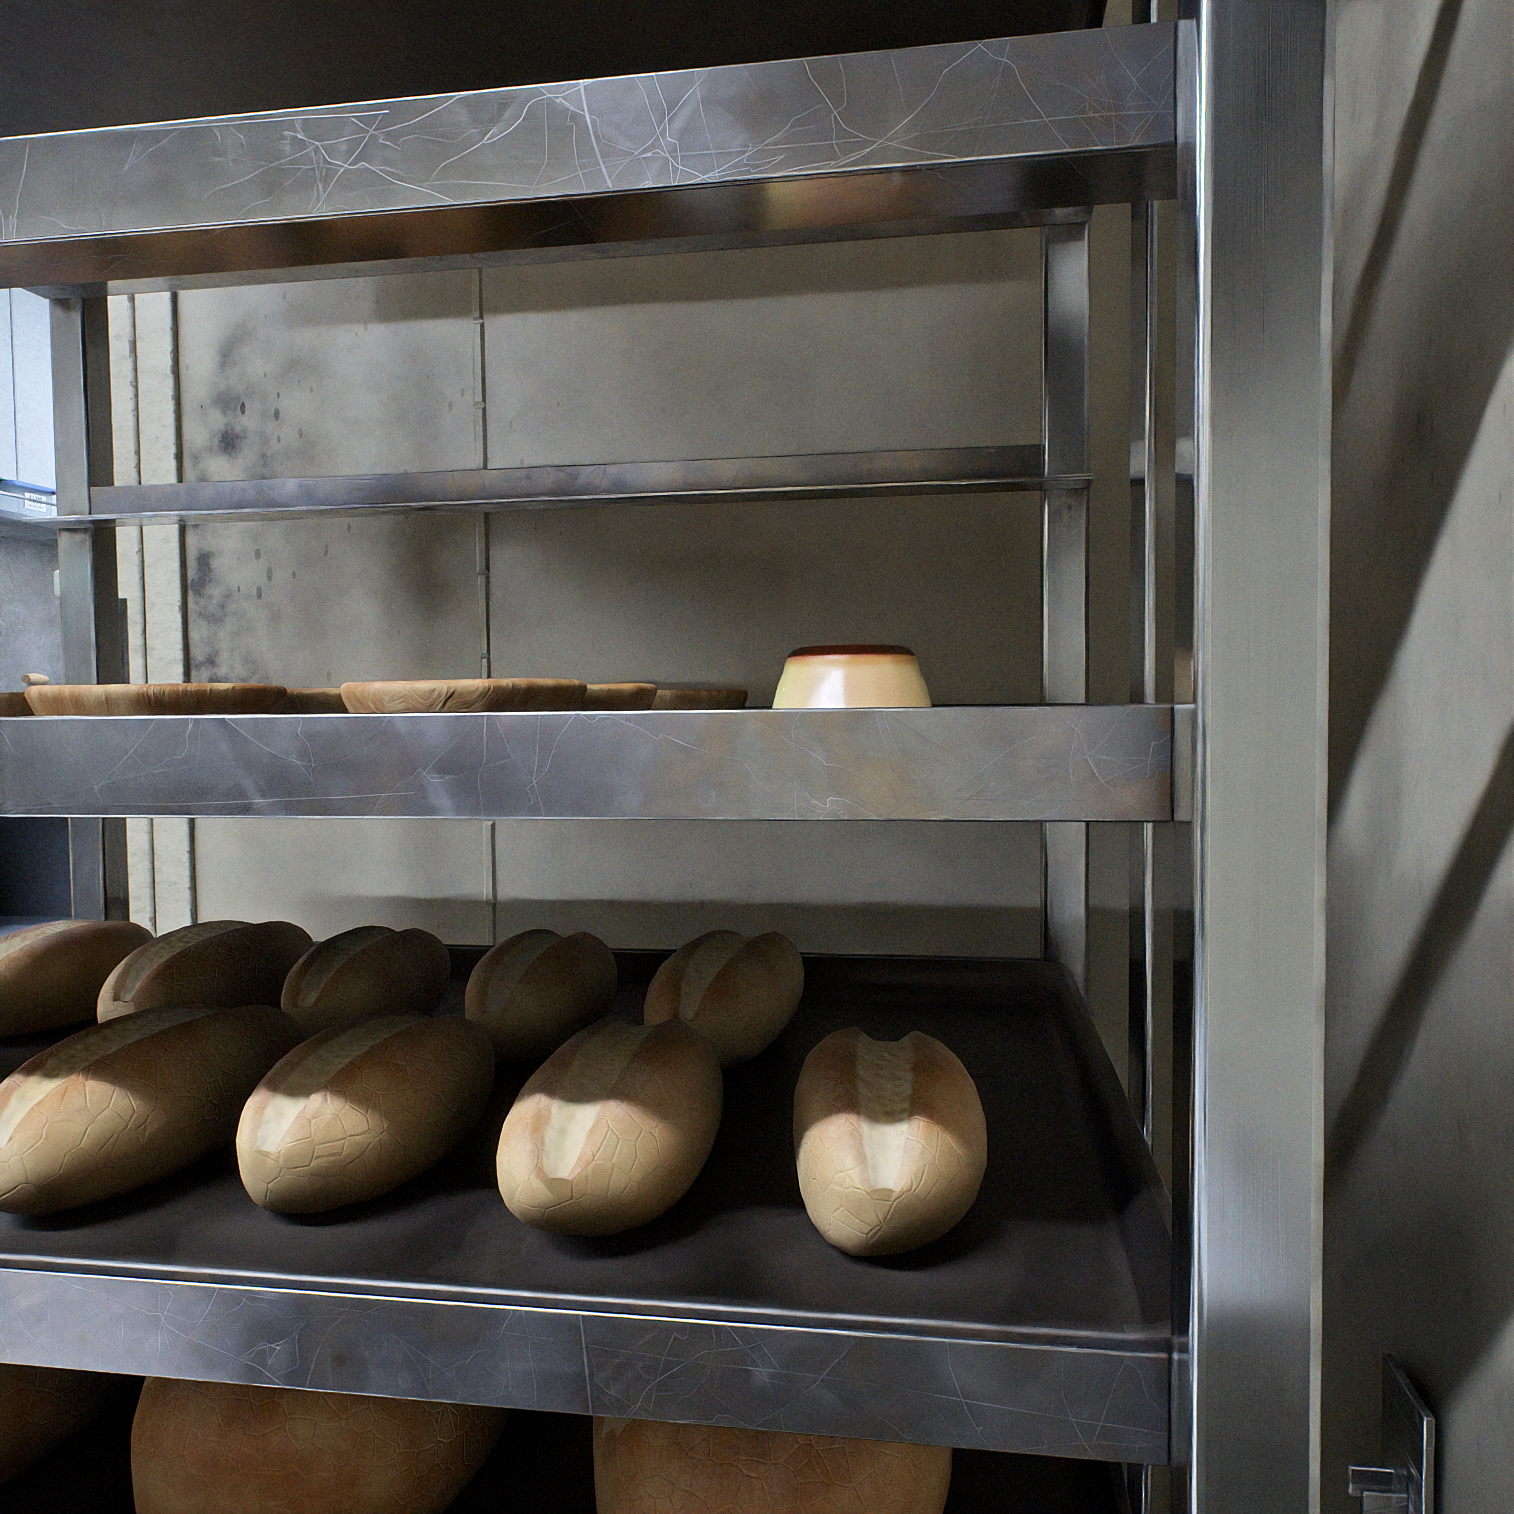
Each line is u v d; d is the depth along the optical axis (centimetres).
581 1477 47.7
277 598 91.0
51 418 345.8
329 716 28.7
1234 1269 23.6
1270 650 23.0
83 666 75.8
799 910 85.6
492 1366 28.8
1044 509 65.9
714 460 68.6
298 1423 39.4
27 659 336.4
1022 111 25.5
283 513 70.7
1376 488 50.4
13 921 273.8
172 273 31.8
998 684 82.6
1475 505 40.7
